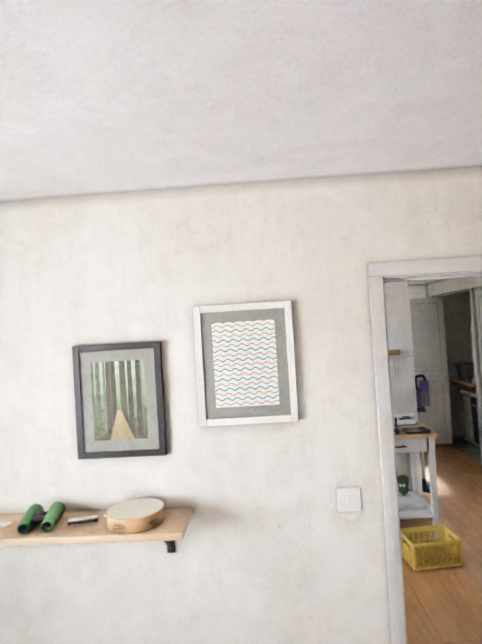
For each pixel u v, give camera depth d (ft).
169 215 5.619
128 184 5.372
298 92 3.496
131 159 4.620
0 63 2.889
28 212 5.692
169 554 5.514
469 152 4.980
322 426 5.479
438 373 21.587
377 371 5.425
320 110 3.812
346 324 5.499
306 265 5.536
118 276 5.625
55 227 5.673
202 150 4.506
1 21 2.508
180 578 5.501
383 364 5.426
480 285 17.342
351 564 5.424
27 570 5.578
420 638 8.459
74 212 5.668
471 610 9.172
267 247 5.560
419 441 12.247
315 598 5.431
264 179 5.496
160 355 5.505
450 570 10.713
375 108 3.831
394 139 4.511
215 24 2.657
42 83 3.150
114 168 4.836
